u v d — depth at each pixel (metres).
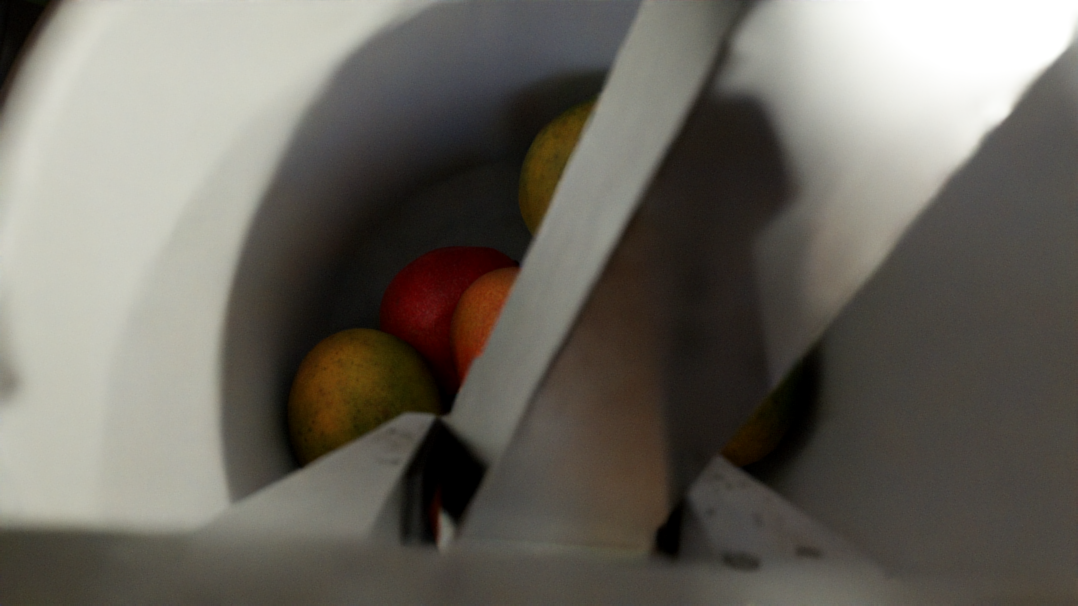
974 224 0.265
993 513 0.244
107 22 0.215
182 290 0.294
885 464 0.306
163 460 0.267
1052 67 0.221
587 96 0.399
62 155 0.219
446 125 0.415
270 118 0.307
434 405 0.373
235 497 0.306
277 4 0.263
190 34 0.242
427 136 0.417
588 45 0.353
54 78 0.211
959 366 0.277
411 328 0.407
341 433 0.352
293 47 0.287
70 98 0.215
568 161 0.347
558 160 0.349
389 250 0.485
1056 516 0.222
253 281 0.354
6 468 0.202
